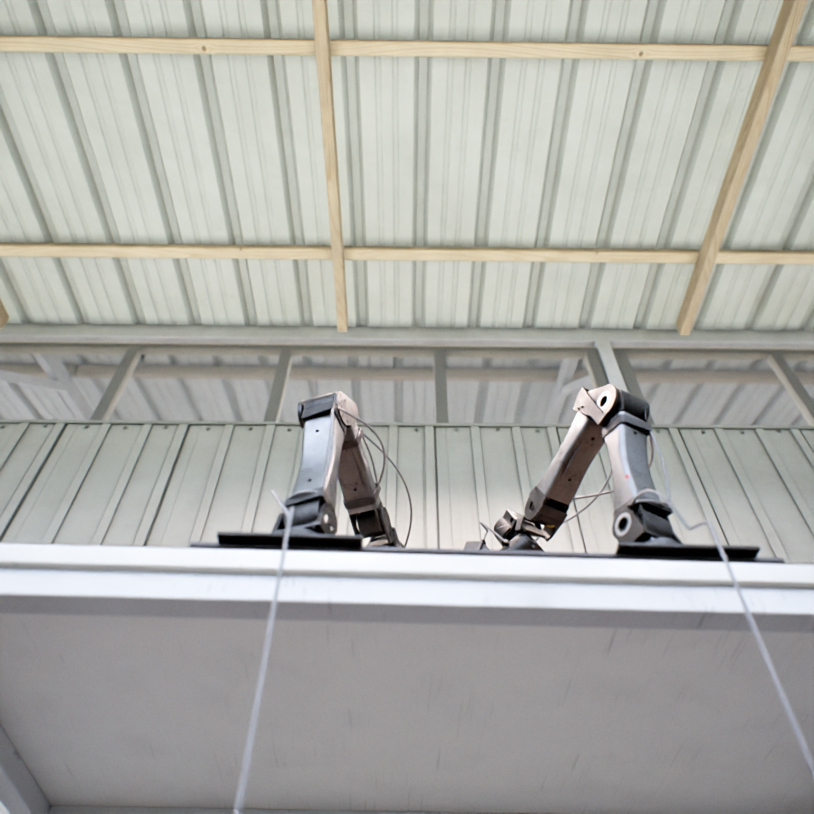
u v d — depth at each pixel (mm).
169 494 2405
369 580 921
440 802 1334
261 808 1349
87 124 2653
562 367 3957
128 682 1080
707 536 2290
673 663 1051
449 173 2787
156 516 2337
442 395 2923
